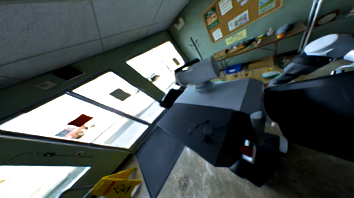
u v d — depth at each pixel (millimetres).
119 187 1153
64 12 668
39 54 845
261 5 1379
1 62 714
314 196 565
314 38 1447
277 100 141
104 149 1570
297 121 127
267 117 149
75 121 1368
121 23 1142
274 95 144
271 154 722
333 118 97
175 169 1170
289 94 134
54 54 949
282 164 733
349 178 552
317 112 108
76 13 723
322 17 1161
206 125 153
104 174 1584
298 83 114
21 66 846
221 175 881
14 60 760
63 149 1245
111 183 1123
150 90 2155
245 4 1440
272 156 710
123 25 1200
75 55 1158
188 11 1862
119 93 1768
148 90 2118
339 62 1134
